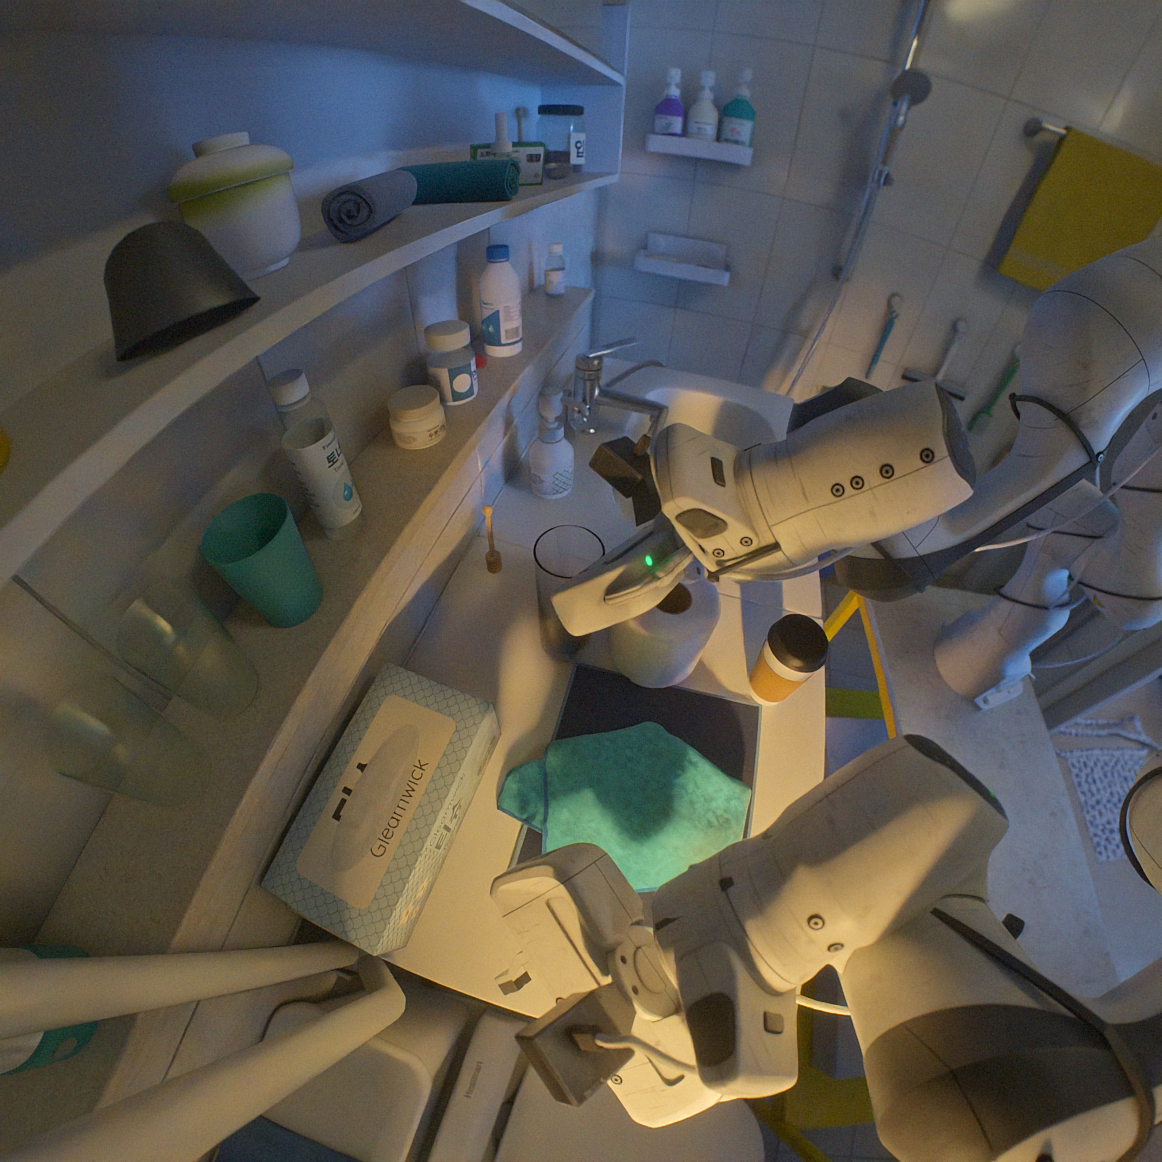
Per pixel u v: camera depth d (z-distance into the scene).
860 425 0.222
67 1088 0.130
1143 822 0.151
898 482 0.211
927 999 0.122
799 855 0.178
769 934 0.167
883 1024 0.131
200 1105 0.089
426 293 0.530
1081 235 0.630
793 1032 0.158
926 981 0.130
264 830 0.309
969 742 0.581
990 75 0.527
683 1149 0.397
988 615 0.574
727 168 0.932
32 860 0.186
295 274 0.218
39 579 0.191
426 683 0.410
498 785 0.437
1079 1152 0.059
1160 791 0.145
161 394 0.133
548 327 0.733
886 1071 0.112
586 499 0.692
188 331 0.170
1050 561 0.455
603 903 0.233
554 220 0.859
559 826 0.402
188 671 0.328
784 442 0.270
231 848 0.257
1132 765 1.072
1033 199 0.632
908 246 0.907
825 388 1.334
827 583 1.645
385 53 0.278
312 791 0.342
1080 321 0.184
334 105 0.265
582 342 0.951
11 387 0.147
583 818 0.400
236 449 0.333
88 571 0.225
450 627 0.551
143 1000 0.138
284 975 0.262
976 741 0.581
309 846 0.313
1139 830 0.154
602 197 1.092
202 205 0.171
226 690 0.320
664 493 0.264
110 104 0.131
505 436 0.661
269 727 0.304
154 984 0.148
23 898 0.176
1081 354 0.189
